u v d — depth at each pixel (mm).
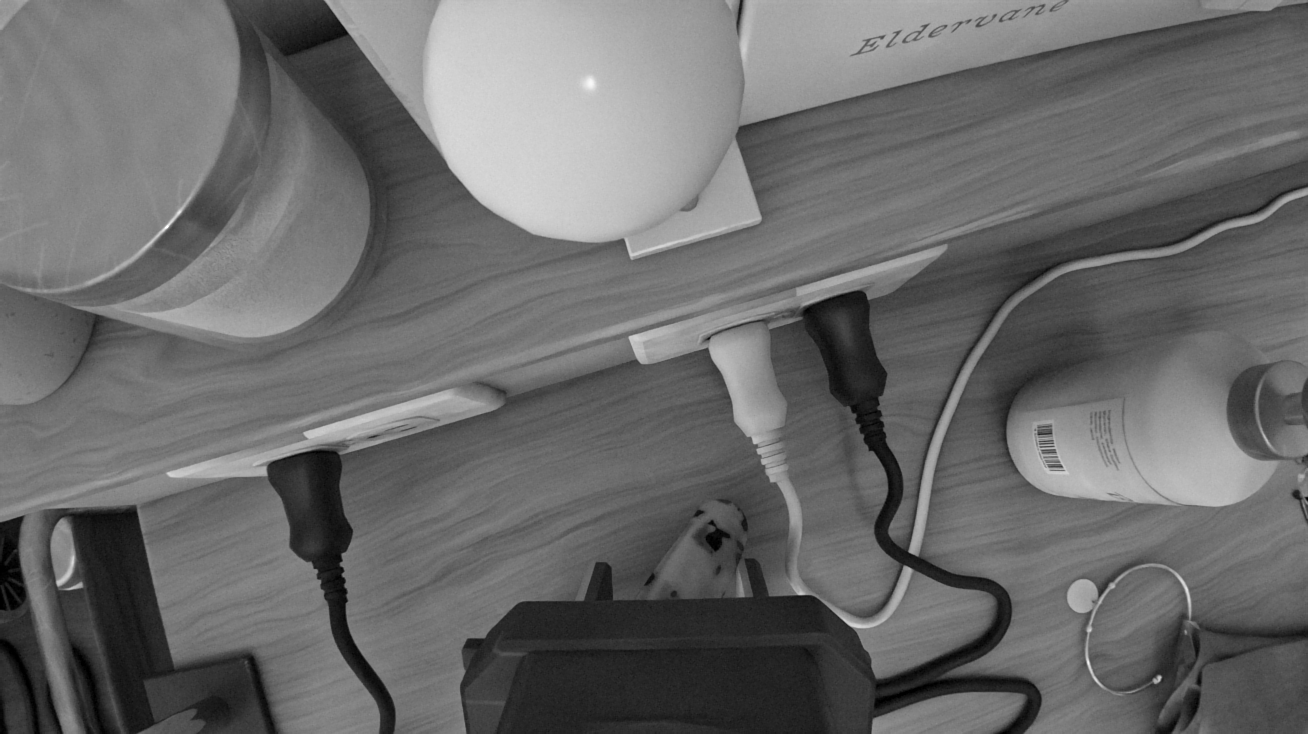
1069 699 300
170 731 253
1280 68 228
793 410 319
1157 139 224
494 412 320
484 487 315
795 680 184
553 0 81
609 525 313
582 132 85
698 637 201
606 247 219
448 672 304
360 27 126
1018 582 308
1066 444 262
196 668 298
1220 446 196
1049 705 300
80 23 139
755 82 195
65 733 280
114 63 137
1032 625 305
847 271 226
